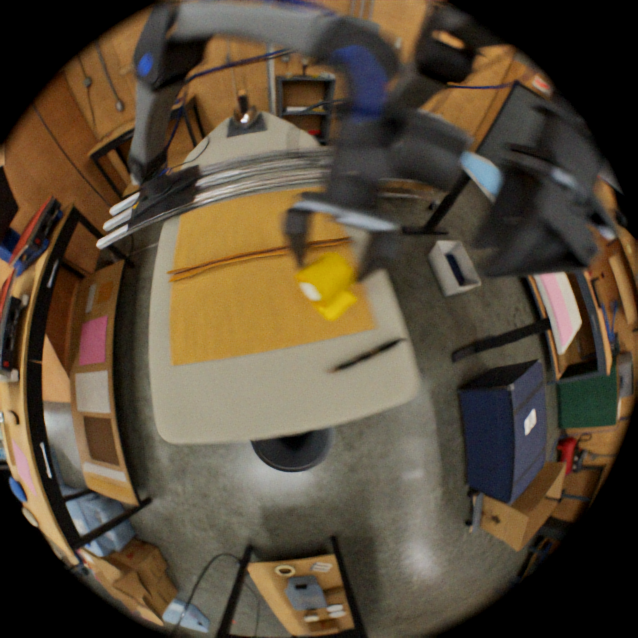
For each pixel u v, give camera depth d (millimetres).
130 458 909
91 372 936
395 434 1059
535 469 464
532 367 693
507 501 450
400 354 299
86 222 762
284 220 192
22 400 236
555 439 852
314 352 298
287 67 1041
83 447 738
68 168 708
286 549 774
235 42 636
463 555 576
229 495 908
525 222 63
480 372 1177
